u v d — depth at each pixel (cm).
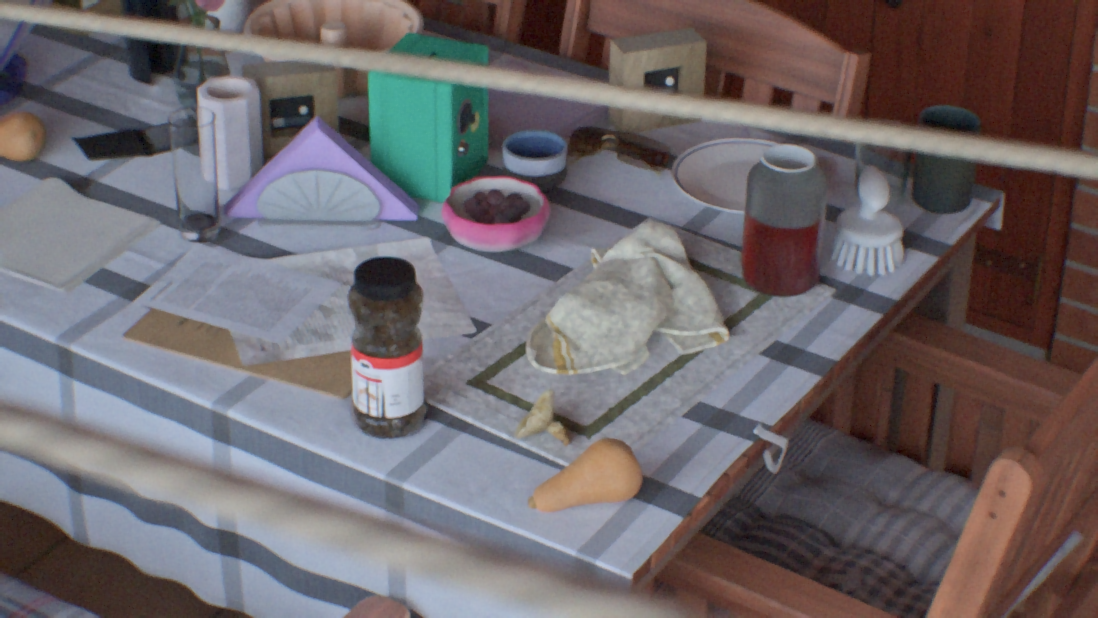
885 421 396.3
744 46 324.8
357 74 319.2
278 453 257.9
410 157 296.6
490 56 335.0
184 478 20.7
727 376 266.5
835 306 280.0
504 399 261.8
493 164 308.1
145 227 292.7
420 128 293.8
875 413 312.9
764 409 261.6
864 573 281.3
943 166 294.8
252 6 348.6
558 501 243.3
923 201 298.9
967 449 306.1
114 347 269.7
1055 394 291.1
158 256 287.3
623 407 260.8
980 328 416.0
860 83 316.7
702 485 249.5
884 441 391.4
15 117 303.9
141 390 266.4
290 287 280.6
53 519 288.6
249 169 300.7
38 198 295.5
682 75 315.0
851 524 291.1
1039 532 267.4
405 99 292.3
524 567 18.9
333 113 306.9
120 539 282.3
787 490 297.7
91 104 321.4
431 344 271.7
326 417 258.7
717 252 289.3
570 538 241.4
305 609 266.6
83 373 271.0
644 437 256.1
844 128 42.8
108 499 279.6
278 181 291.0
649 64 311.3
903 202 301.5
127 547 282.2
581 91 45.7
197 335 271.6
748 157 309.3
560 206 299.0
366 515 19.8
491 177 293.1
